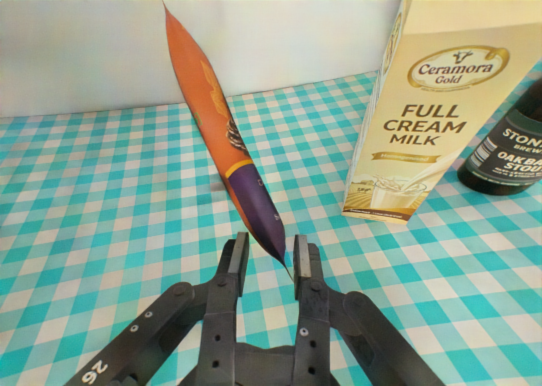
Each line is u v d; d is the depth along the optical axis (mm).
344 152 415
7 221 368
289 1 441
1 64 454
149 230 344
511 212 329
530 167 300
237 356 103
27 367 262
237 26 452
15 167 433
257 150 432
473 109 200
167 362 251
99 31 433
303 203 356
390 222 328
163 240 333
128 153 445
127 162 431
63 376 254
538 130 274
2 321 289
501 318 260
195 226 343
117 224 354
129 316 279
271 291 283
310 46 496
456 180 364
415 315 263
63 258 327
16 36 430
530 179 314
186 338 262
